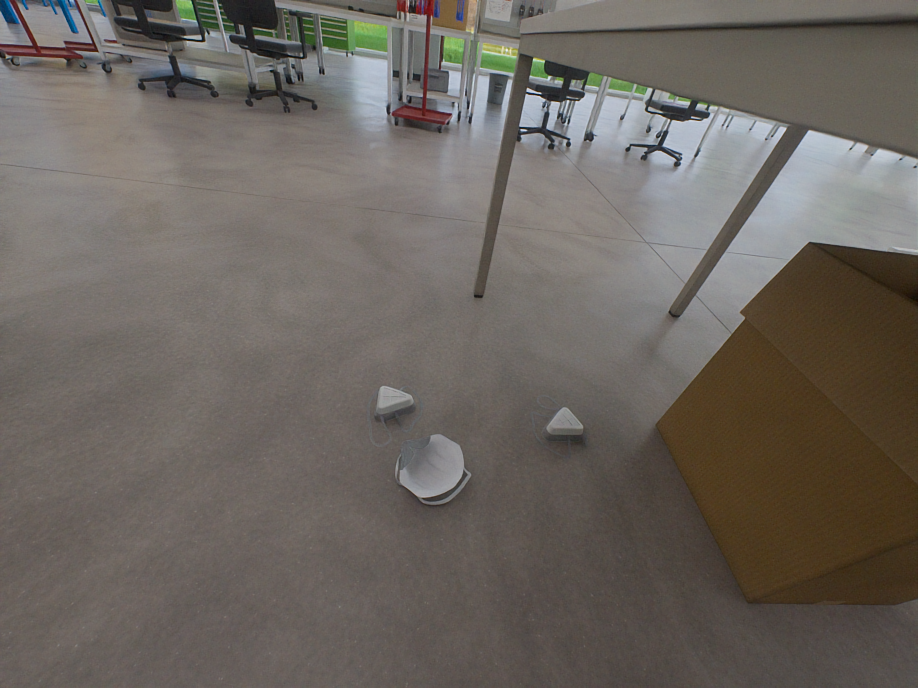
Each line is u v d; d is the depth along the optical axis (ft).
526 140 11.511
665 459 2.735
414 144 9.178
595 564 2.100
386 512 2.168
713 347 3.969
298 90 13.006
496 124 13.045
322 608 1.778
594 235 6.041
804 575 1.766
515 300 4.169
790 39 0.524
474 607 1.863
